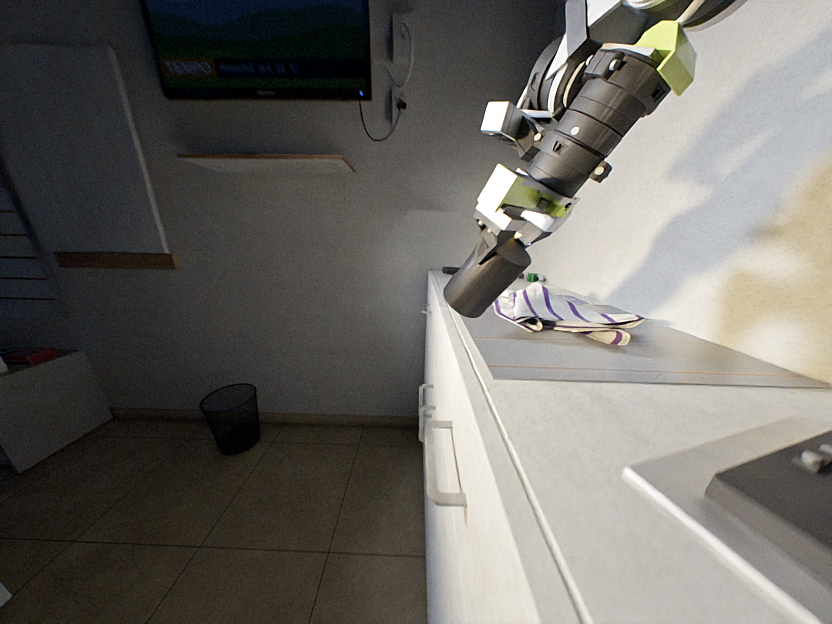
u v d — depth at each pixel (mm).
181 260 1123
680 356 315
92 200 1003
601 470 161
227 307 1189
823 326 269
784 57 303
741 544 115
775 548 114
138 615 689
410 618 692
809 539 105
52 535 866
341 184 1001
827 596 99
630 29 211
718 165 367
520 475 162
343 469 1127
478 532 186
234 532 883
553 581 110
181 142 973
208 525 903
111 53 859
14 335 1270
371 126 939
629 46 186
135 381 1341
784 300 298
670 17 174
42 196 1003
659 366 289
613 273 557
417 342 1221
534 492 146
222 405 1376
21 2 852
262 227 1067
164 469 1113
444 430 399
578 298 620
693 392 245
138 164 958
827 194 268
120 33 871
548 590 107
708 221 378
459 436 271
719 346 347
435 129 936
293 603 716
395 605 716
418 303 1157
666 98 447
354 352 1248
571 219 714
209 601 717
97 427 1343
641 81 182
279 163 863
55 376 1184
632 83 184
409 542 863
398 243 1073
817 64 277
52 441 1179
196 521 915
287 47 803
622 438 187
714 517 126
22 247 1105
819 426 202
